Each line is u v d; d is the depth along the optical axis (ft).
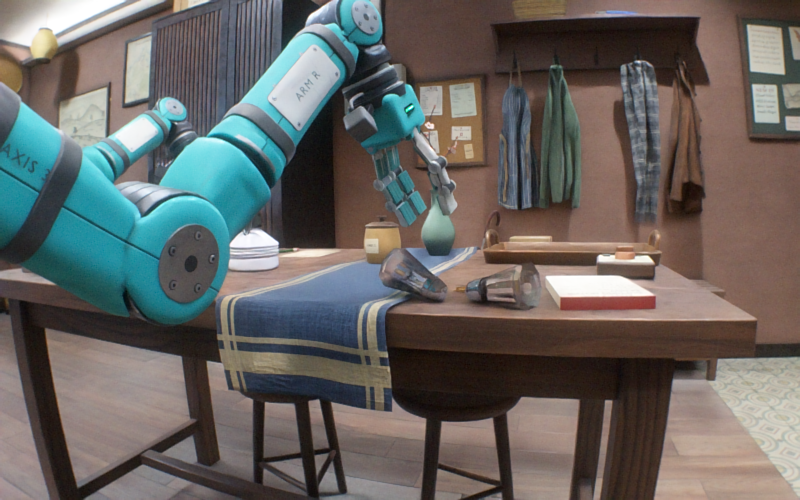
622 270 2.139
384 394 1.632
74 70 11.881
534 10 7.308
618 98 7.557
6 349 8.202
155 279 0.897
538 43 7.827
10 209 0.616
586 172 7.861
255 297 1.861
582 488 3.237
